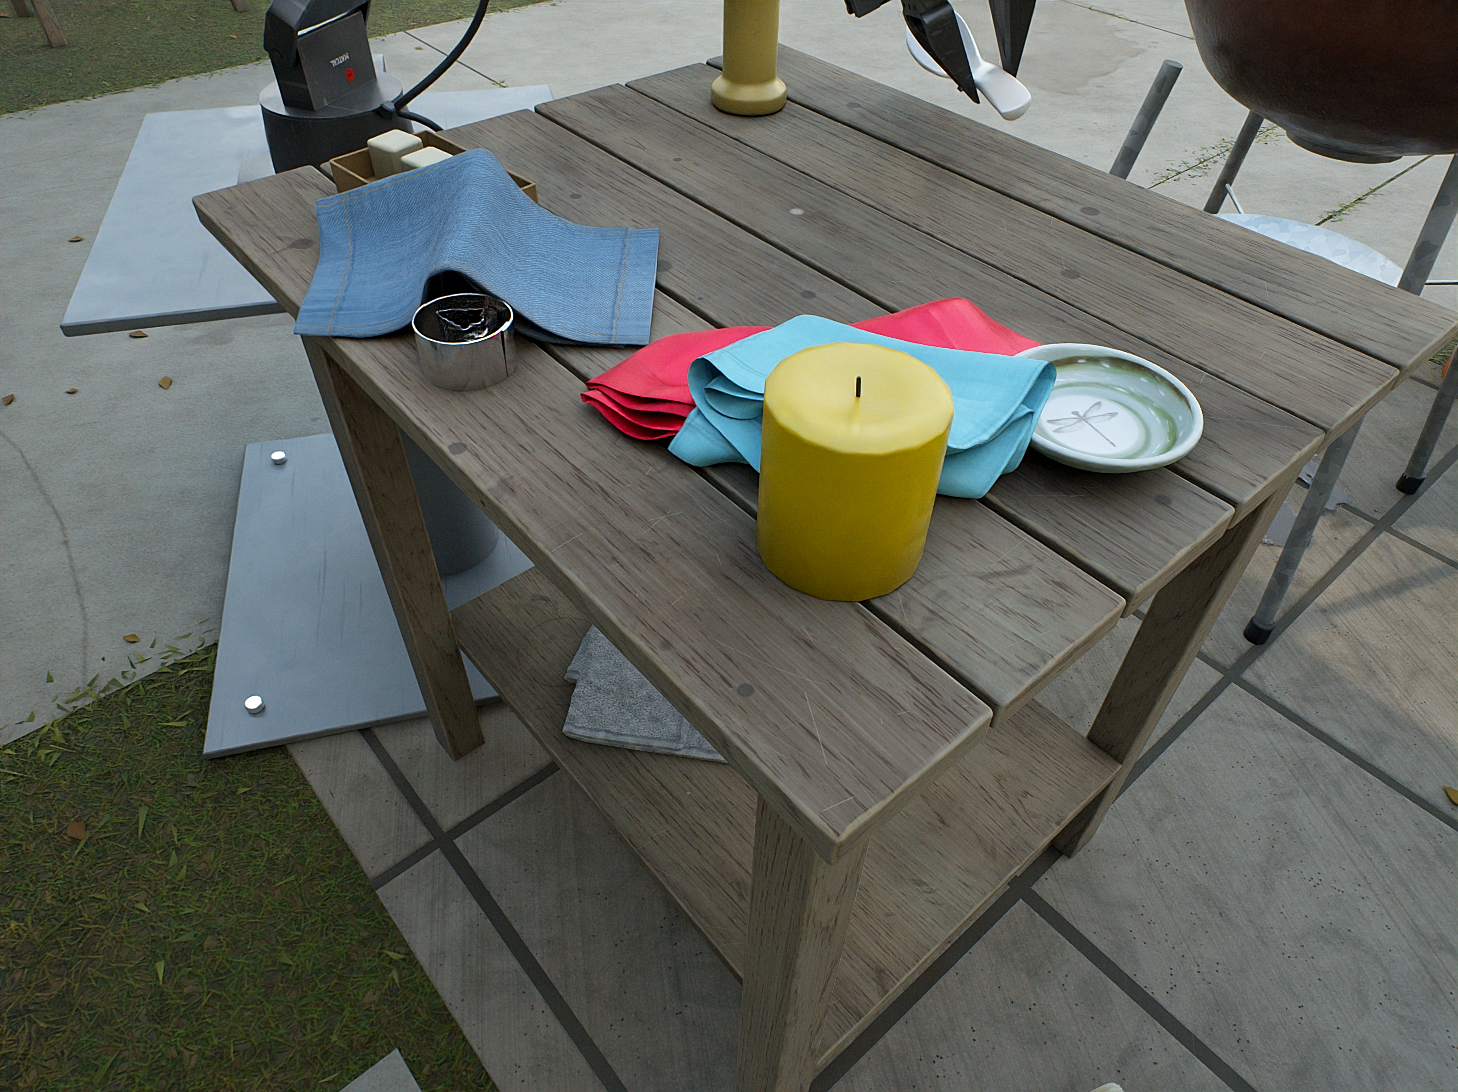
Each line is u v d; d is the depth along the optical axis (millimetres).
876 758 338
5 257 1788
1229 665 1167
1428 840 1005
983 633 382
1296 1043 861
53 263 1777
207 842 972
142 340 1605
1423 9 804
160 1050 834
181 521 1300
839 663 368
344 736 1065
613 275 563
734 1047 847
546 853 973
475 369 479
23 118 2243
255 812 997
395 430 756
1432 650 1190
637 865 966
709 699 354
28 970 880
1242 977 902
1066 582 403
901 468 344
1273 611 1163
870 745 342
